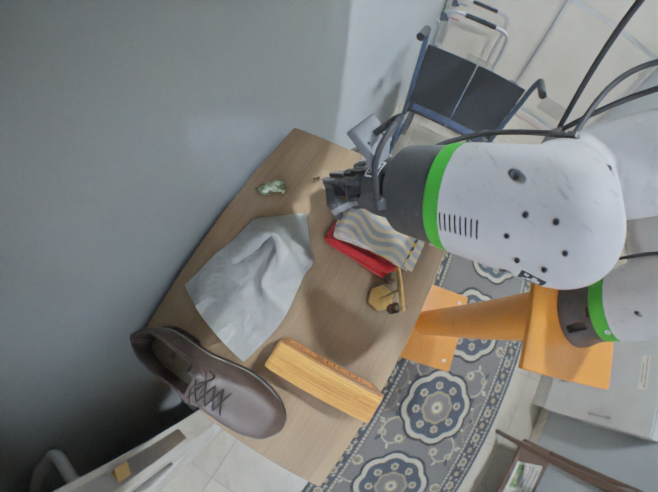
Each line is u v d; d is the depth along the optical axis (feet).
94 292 0.774
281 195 1.397
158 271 1.133
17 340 0.453
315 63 1.480
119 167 0.691
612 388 1.718
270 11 0.878
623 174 0.365
